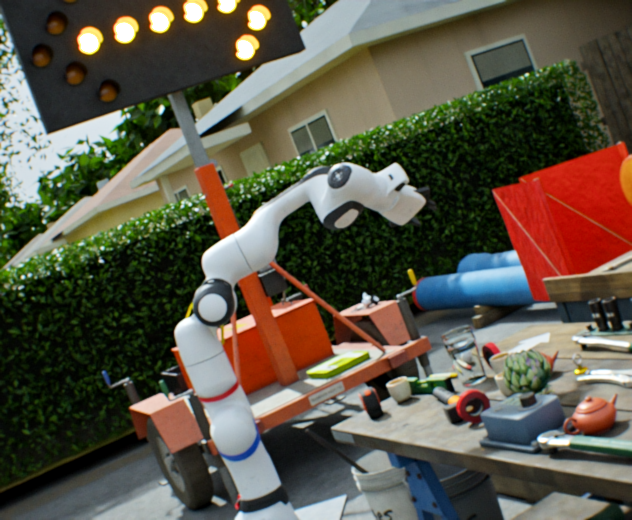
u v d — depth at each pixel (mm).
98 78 4777
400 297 5138
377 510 3561
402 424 2405
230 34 5089
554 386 2224
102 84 4779
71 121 4705
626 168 2639
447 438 2155
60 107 4687
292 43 5234
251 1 5153
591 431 1803
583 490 1671
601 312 2496
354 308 5880
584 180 3362
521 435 1878
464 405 2175
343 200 2372
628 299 2677
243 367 5374
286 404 4773
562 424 1905
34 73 4644
